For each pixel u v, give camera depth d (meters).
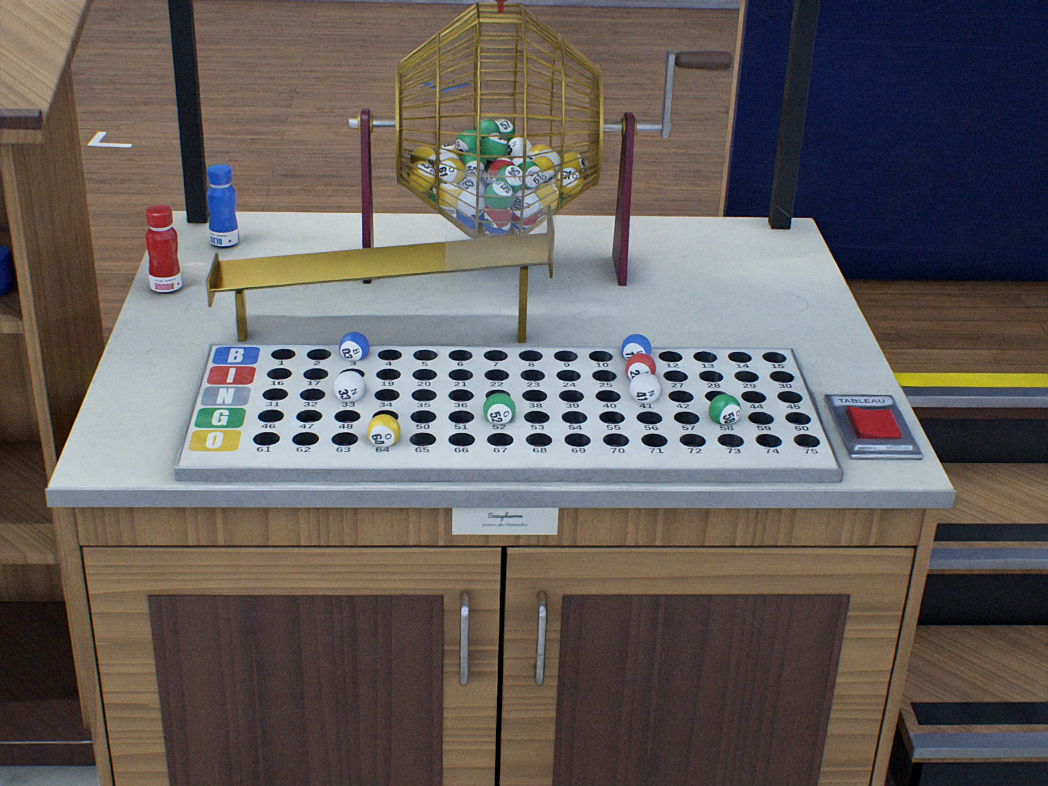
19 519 2.277
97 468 1.673
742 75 2.779
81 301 2.251
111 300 2.824
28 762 2.349
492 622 1.794
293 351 1.889
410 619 1.784
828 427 1.796
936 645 2.456
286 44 4.227
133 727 1.852
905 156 2.871
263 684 1.824
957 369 2.687
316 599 1.764
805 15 2.138
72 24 2.016
